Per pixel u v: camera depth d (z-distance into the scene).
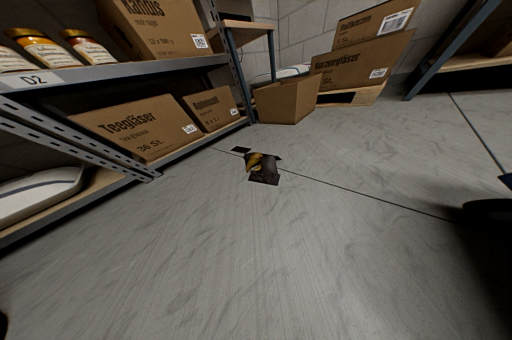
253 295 0.212
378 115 0.665
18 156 0.513
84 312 0.241
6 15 0.391
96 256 0.332
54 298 0.271
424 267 0.198
